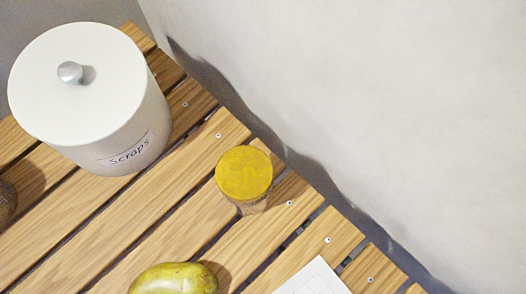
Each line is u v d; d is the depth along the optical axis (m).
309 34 0.388
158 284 0.501
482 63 0.263
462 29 0.256
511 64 0.249
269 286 0.539
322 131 0.533
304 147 0.632
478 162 0.339
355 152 0.504
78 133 0.469
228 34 0.535
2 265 0.565
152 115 0.521
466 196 0.390
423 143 0.378
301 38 0.404
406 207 0.511
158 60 0.640
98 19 0.704
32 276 0.559
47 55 0.499
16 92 0.488
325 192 0.724
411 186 0.459
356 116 0.435
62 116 0.476
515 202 0.343
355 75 0.380
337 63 0.388
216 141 0.598
